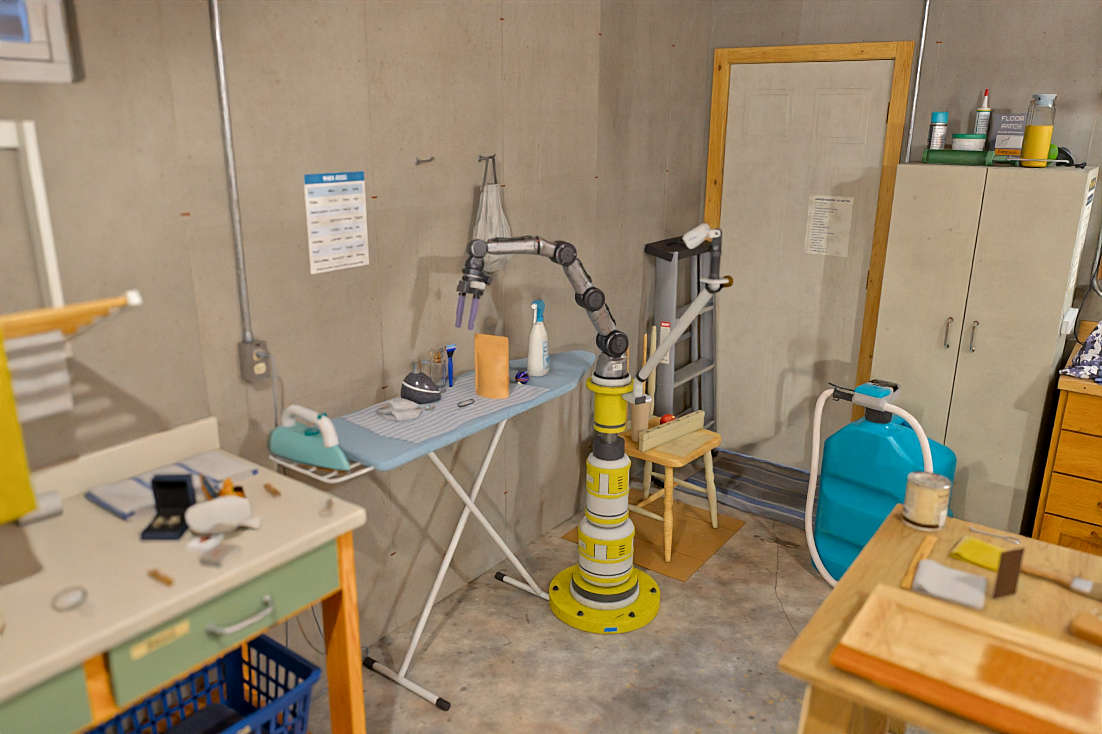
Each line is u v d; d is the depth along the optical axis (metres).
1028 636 1.669
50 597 1.510
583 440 3.729
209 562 1.618
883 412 3.017
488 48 2.773
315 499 1.906
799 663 1.637
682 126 3.949
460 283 2.490
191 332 2.085
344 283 2.455
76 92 1.770
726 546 3.514
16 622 1.435
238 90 2.071
